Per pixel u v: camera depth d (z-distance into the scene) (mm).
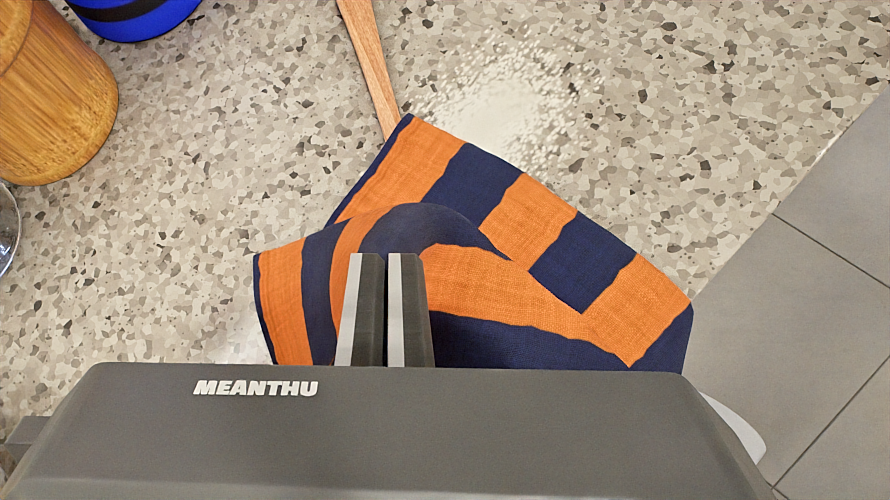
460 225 202
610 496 61
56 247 278
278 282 240
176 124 281
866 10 228
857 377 982
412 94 259
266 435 70
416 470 65
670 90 236
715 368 1028
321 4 281
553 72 248
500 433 69
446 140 236
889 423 958
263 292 244
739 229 219
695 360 1037
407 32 268
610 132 237
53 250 278
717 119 230
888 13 226
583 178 235
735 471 64
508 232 221
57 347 265
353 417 72
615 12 249
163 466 67
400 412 72
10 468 255
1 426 261
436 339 207
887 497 934
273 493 64
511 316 200
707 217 222
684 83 236
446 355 205
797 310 1024
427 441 69
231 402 75
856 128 1076
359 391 76
